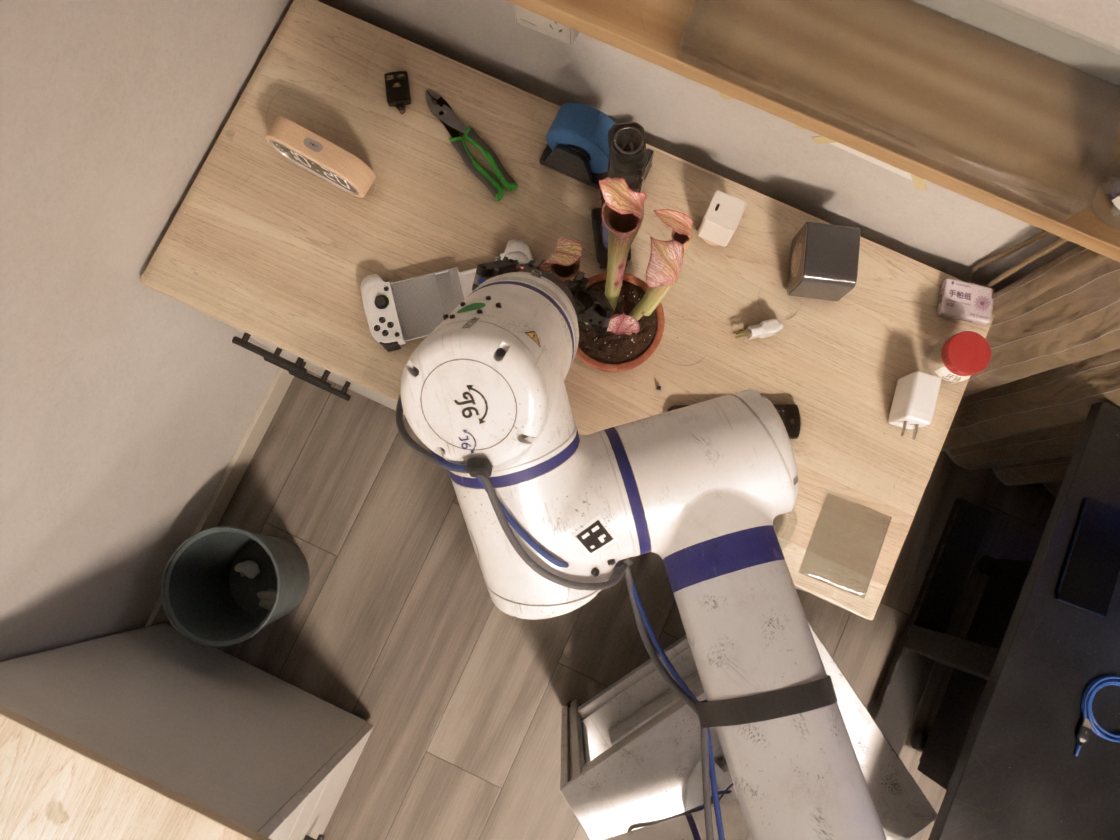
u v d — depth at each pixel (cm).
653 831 106.6
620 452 59.0
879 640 187.8
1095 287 103.7
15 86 90.1
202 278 123.0
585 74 121.9
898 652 184.4
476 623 188.2
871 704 185.9
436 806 182.7
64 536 136.3
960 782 113.2
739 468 58.1
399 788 183.2
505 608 61.2
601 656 187.2
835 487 118.8
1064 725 114.3
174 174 122.5
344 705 185.7
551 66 124.0
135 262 122.8
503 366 51.4
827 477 119.0
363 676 186.6
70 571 142.6
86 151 104.0
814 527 118.0
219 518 190.4
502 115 126.7
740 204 116.3
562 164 122.1
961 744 165.4
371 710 185.5
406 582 189.5
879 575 117.1
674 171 125.4
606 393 120.7
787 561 117.3
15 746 113.7
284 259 123.4
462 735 184.8
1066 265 103.0
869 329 122.1
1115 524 117.3
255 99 127.0
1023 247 114.3
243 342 129.6
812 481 118.9
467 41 128.0
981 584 189.6
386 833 181.9
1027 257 116.2
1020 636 116.0
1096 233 78.3
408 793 183.1
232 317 122.2
